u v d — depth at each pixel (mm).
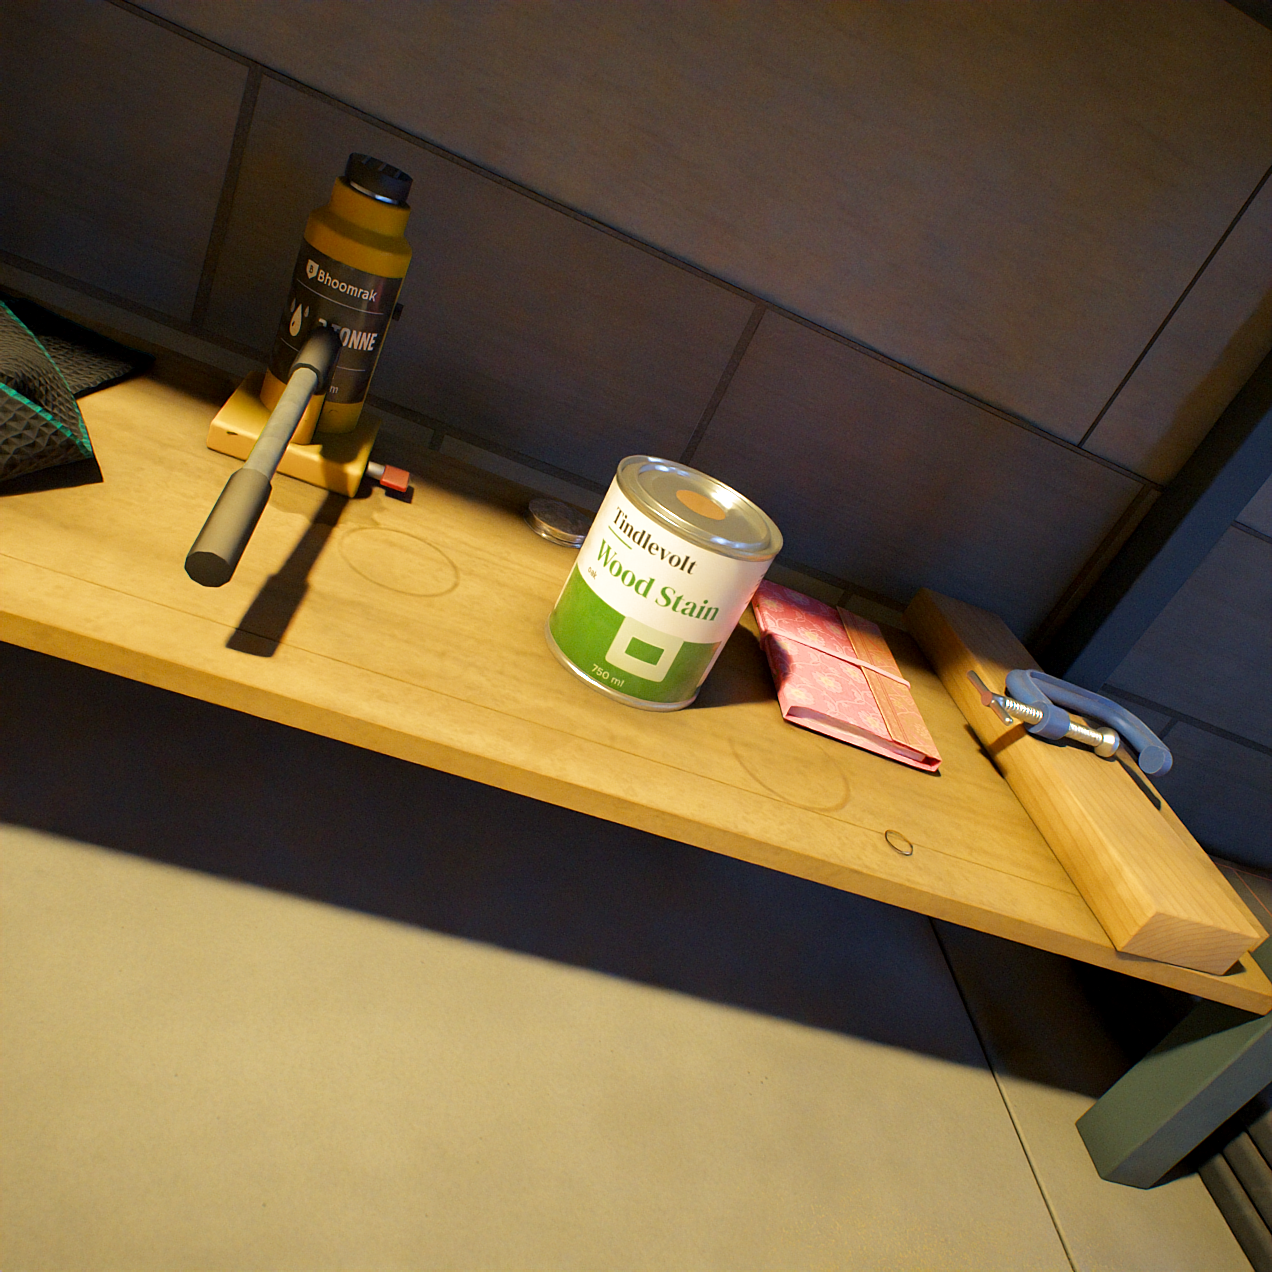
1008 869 629
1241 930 612
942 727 764
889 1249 603
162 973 549
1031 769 712
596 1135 582
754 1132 631
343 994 587
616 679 587
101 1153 464
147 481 573
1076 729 726
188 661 463
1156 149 764
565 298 784
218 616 499
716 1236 562
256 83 695
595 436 843
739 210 765
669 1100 623
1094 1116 748
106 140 706
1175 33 725
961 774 711
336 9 681
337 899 641
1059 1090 788
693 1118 620
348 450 668
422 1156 528
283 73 698
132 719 692
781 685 676
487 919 681
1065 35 720
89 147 707
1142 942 602
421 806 744
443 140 726
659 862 808
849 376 832
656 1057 646
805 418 848
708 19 700
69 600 462
